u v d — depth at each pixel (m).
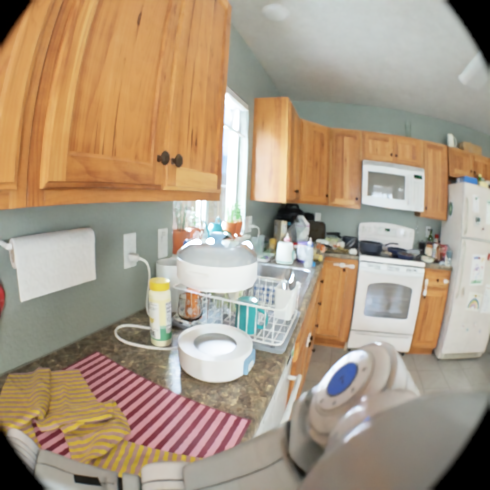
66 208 0.694
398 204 2.473
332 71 2.202
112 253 0.907
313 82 2.543
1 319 0.459
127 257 0.980
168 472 0.204
